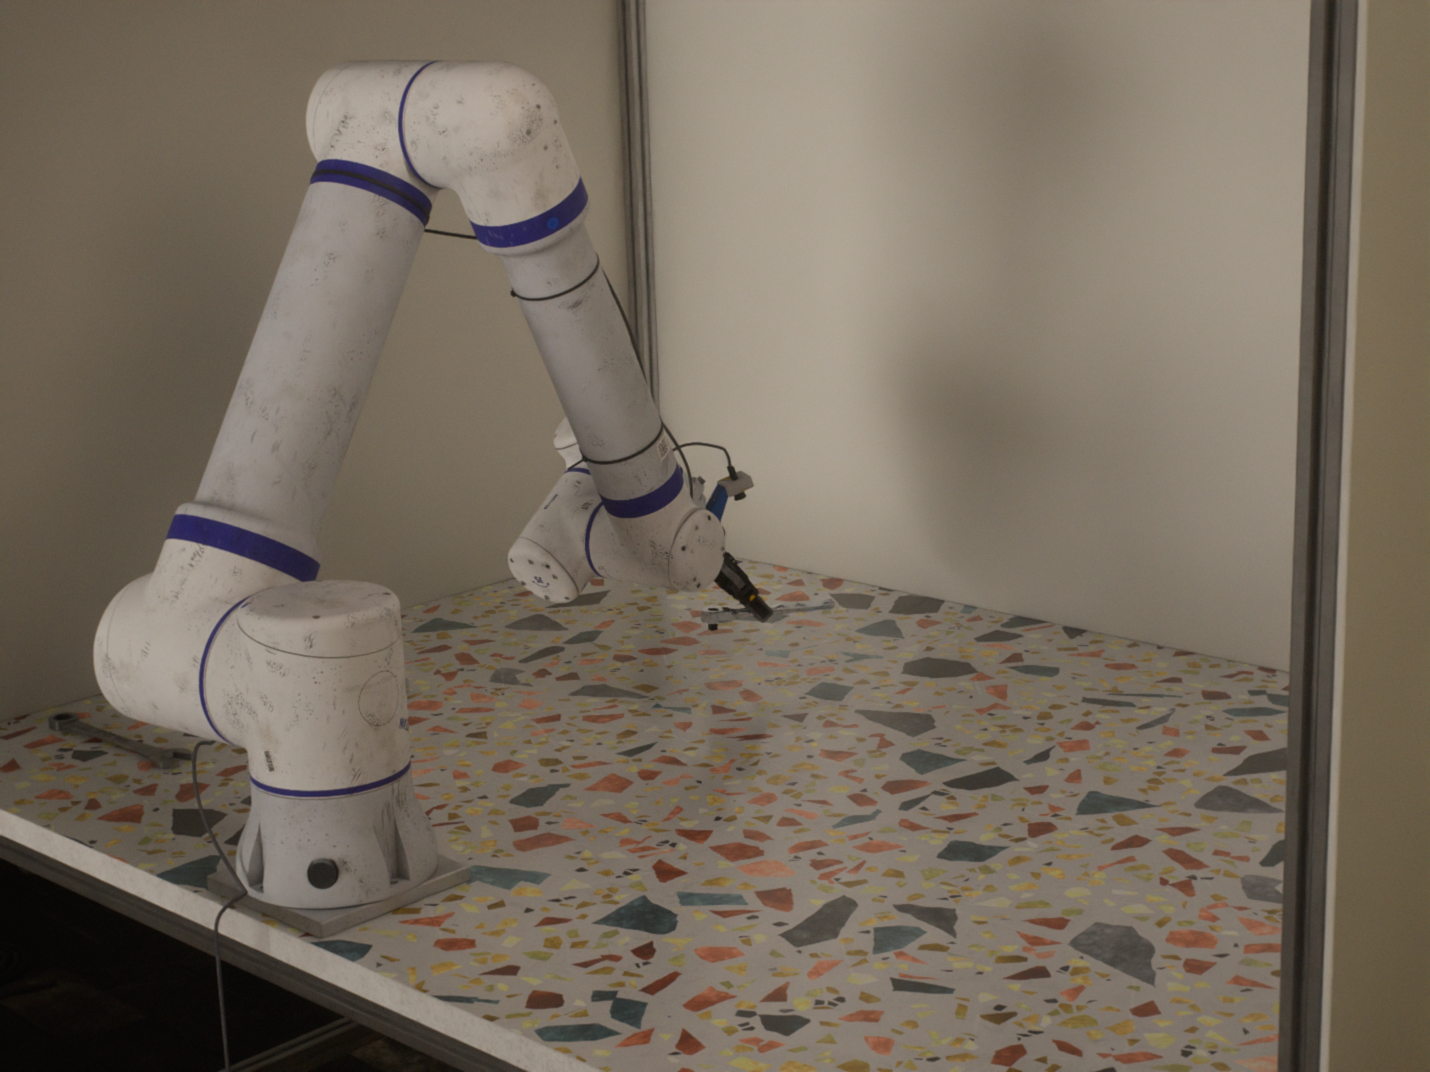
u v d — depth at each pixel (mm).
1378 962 1474
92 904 4354
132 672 2351
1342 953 1436
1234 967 2100
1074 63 2966
